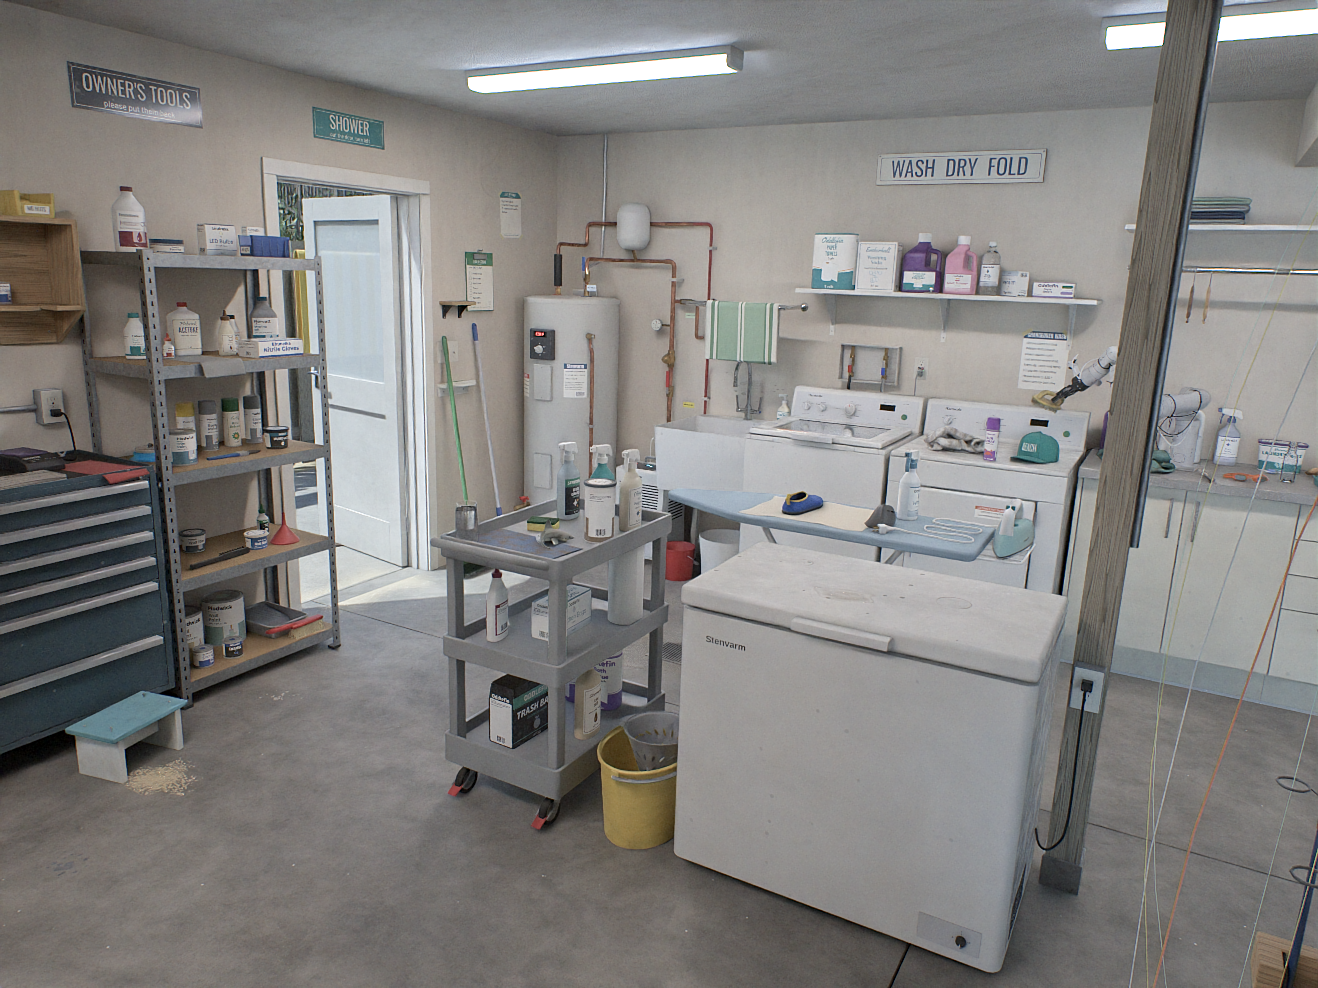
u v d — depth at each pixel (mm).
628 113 4726
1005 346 4563
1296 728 3628
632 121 4970
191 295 3716
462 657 2832
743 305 4865
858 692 2258
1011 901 2218
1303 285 3931
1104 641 2432
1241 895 2608
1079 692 2442
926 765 2205
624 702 3276
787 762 2392
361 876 2560
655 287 5463
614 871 2619
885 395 4721
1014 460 4006
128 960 2225
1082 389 4050
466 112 4865
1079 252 4327
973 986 2235
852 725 2282
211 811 2838
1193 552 3801
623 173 5431
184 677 3446
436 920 2398
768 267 5095
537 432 5328
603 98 4343
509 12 2945
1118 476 2344
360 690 3678
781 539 4472
